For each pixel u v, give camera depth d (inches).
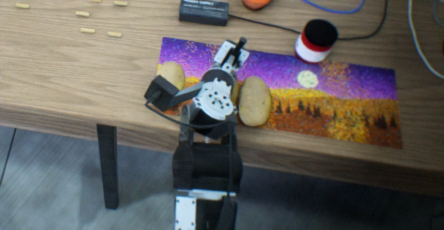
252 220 70.46
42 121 70.32
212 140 41.89
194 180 31.09
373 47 44.43
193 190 31.04
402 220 69.70
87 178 74.22
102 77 44.03
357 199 71.29
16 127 70.82
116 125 42.90
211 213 30.61
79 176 74.40
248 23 46.12
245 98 40.76
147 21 46.64
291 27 45.74
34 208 72.41
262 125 41.31
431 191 63.72
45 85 43.87
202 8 45.68
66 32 46.40
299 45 43.10
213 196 31.32
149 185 73.37
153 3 47.59
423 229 69.03
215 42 45.29
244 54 35.90
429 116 41.17
